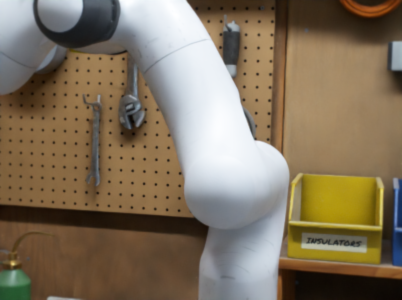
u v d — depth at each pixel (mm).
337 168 1378
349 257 1152
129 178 1457
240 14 1380
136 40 964
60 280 1534
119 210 1467
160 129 1434
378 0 1339
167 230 1469
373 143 1358
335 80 1368
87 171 1478
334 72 1367
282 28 1385
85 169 1479
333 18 1361
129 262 1494
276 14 1386
